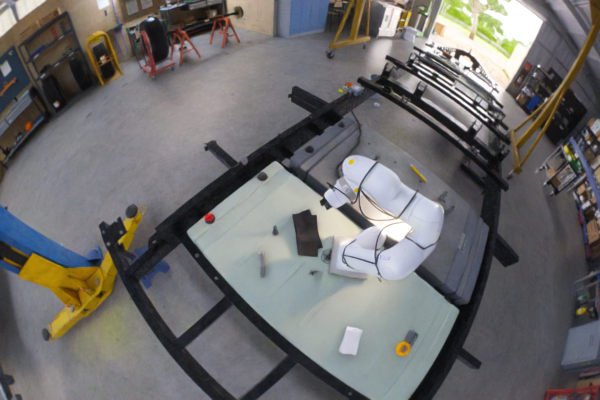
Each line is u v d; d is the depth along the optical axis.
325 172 1.118
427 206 0.409
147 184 1.653
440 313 0.754
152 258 0.892
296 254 0.885
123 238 1.238
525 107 4.227
